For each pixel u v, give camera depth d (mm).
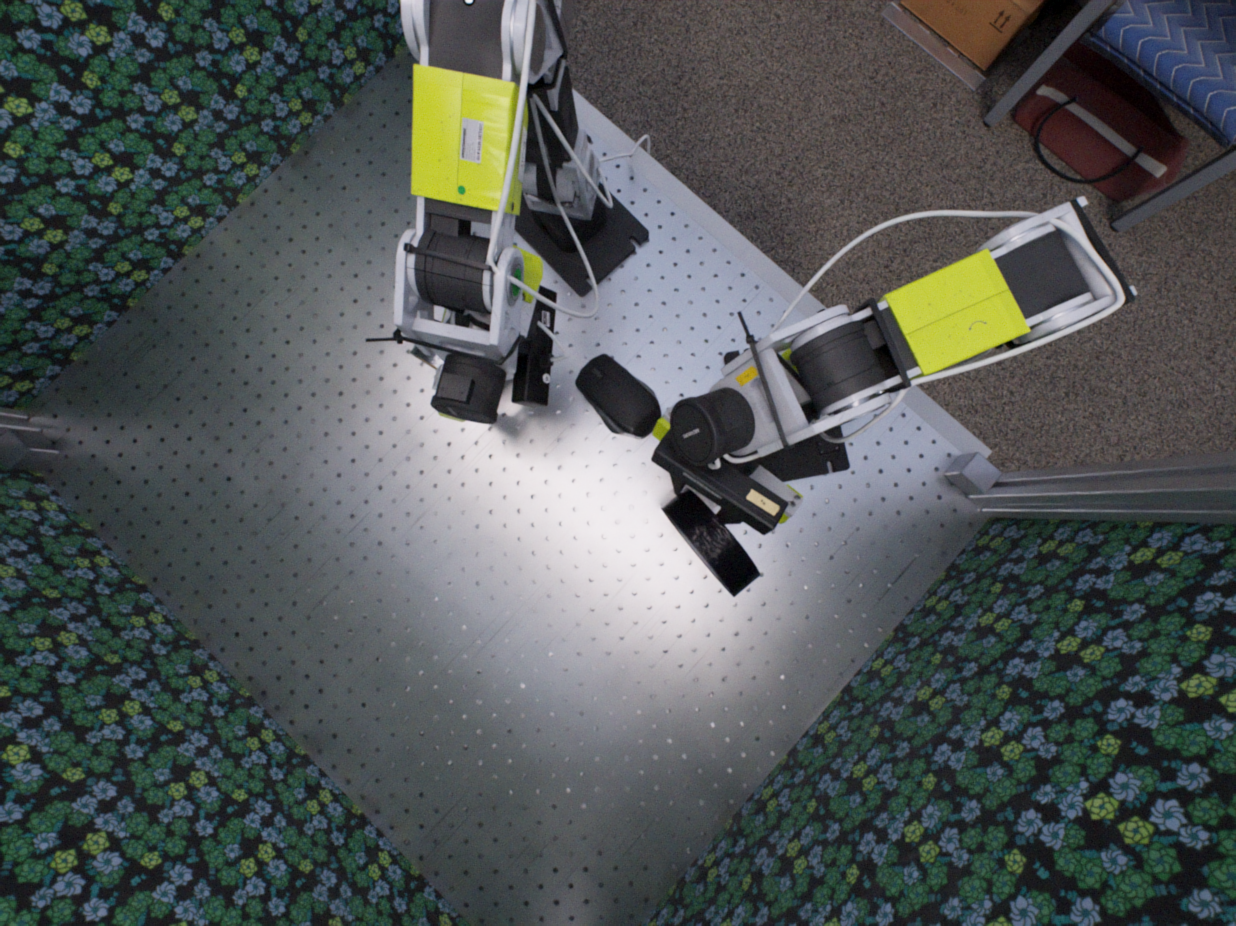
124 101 547
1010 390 1547
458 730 647
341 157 724
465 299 379
